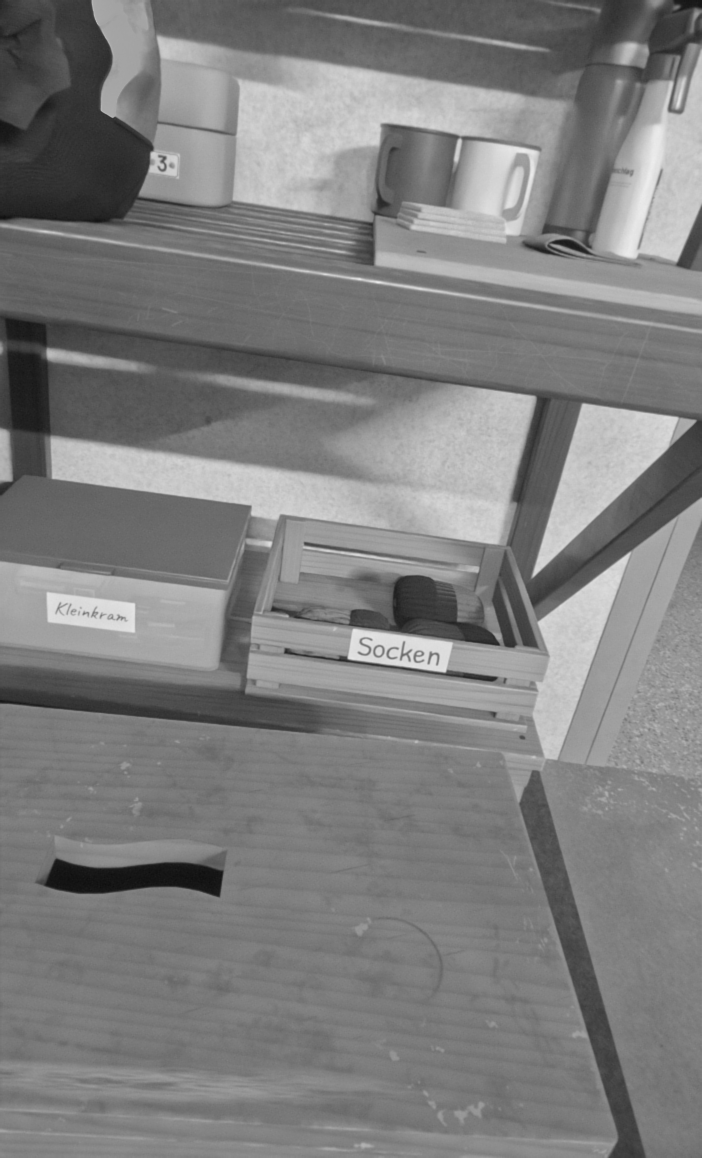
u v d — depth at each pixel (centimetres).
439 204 82.3
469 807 53.7
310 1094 35.8
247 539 113.9
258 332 45.5
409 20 83.8
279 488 109.9
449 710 82.5
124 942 41.2
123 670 82.3
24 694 77.5
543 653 77.8
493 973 42.6
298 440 106.5
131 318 45.4
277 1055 37.1
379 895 46.1
